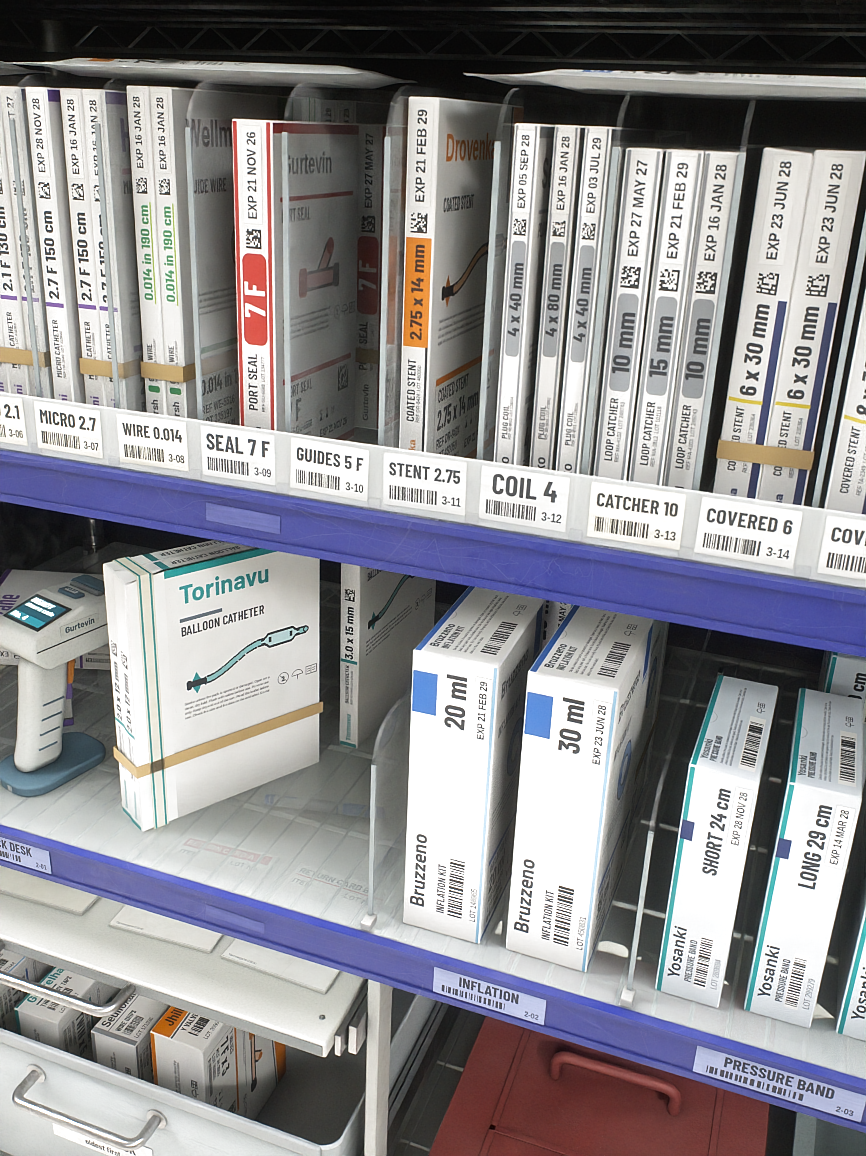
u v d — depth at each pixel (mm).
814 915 722
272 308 701
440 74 1201
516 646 771
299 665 987
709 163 584
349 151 763
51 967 1244
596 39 1136
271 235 684
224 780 972
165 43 1303
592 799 742
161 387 764
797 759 721
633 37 1123
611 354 635
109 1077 1038
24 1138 1140
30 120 710
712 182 587
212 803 972
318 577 969
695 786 715
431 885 816
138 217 724
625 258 613
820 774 705
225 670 934
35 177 724
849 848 697
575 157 607
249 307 707
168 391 765
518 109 770
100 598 980
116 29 1318
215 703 938
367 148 801
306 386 762
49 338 765
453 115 653
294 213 704
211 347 782
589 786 740
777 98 609
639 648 766
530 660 825
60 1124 1030
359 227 824
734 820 712
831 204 580
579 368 641
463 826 787
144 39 1310
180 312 740
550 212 622
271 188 673
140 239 729
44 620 946
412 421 703
